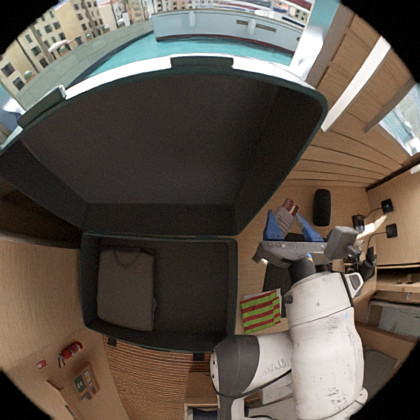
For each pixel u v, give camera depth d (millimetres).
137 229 383
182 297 435
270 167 178
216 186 334
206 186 335
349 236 96
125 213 404
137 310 373
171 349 295
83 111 137
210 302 430
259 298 429
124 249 464
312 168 403
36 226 554
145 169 278
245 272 463
